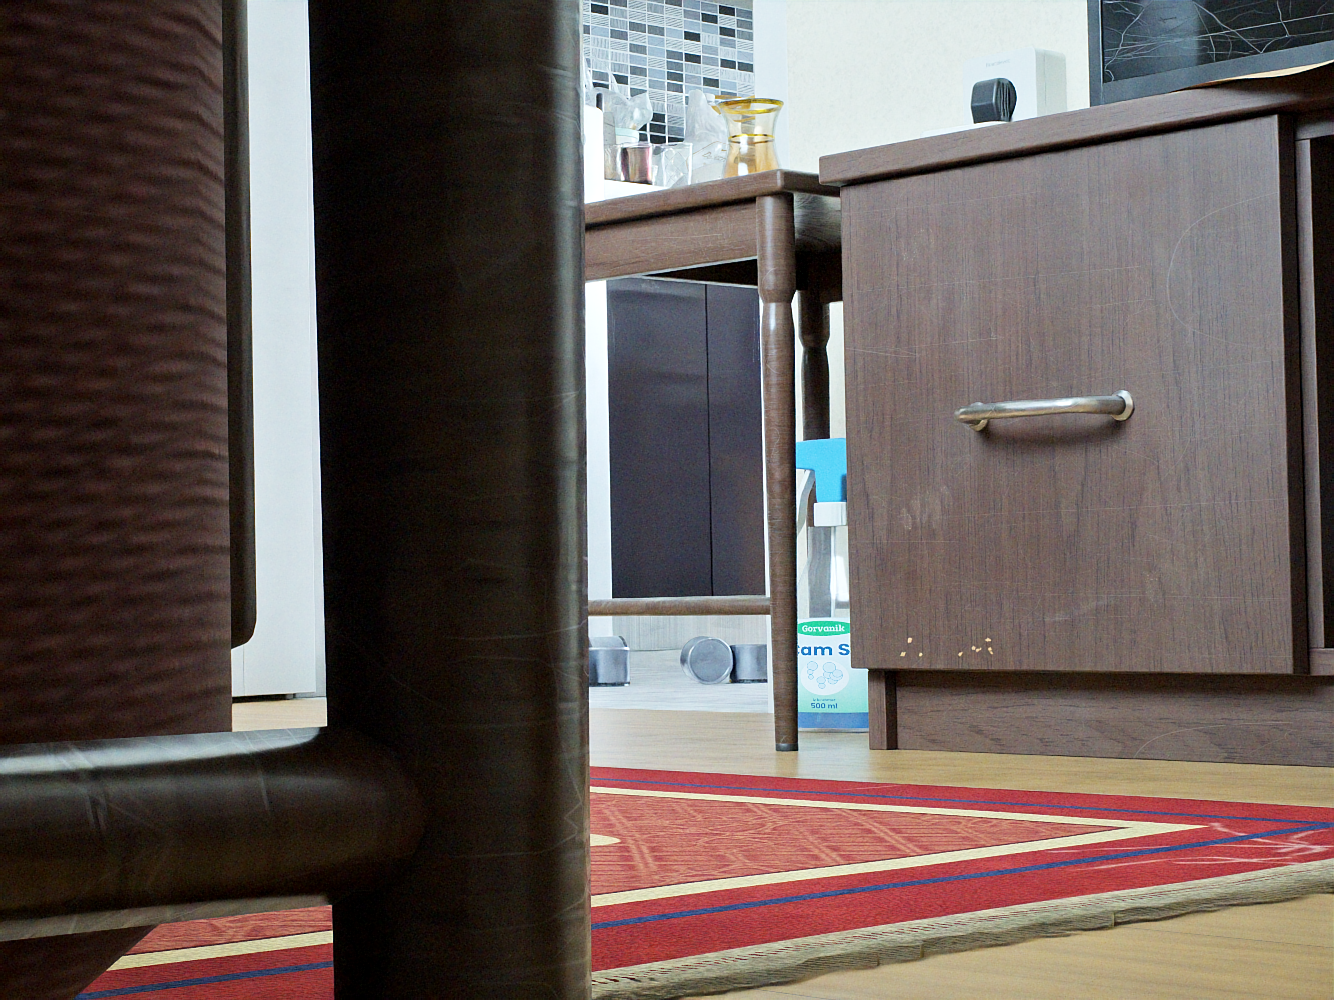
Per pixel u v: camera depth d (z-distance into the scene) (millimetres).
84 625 292
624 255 2153
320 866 202
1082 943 928
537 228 211
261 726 2558
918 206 1960
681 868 1147
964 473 1926
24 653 285
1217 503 1766
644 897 1043
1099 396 1812
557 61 213
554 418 212
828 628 2249
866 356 1997
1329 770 1713
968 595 1922
